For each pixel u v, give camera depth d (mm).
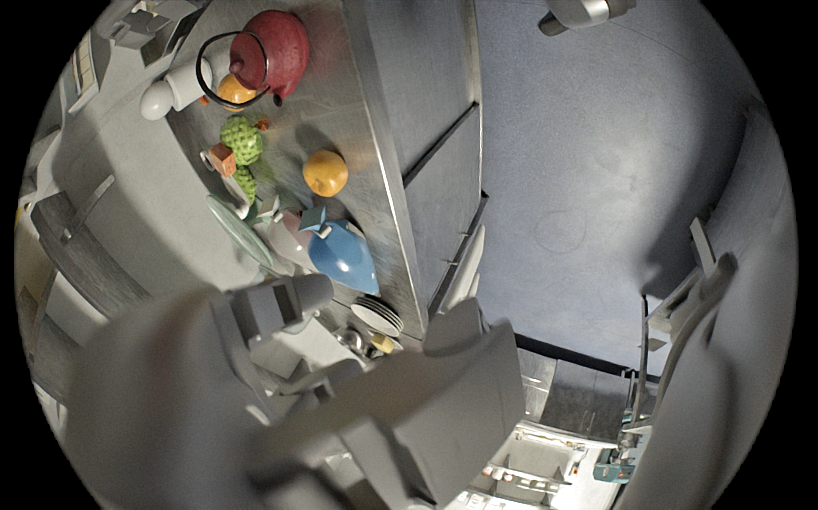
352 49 184
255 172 475
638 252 965
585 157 835
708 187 445
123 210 348
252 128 344
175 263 561
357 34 177
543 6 435
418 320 665
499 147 1045
